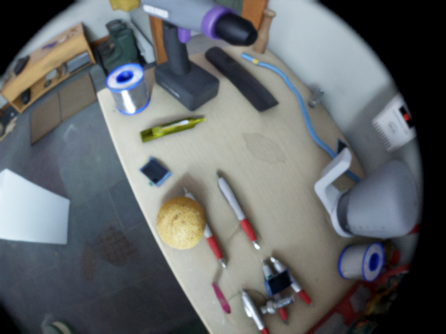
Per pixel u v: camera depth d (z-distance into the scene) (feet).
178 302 3.600
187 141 1.154
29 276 3.530
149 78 1.277
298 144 1.168
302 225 1.048
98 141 4.385
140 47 4.744
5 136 4.515
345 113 1.099
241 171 1.116
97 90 4.789
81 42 3.981
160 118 1.190
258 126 1.189
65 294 3.510
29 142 4.417
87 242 3.834
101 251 3.800
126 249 3.829
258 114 1.211
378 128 0.732
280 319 0.917
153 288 3.658
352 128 1.103
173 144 1.148
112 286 3.633
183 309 3.564
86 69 5.060
